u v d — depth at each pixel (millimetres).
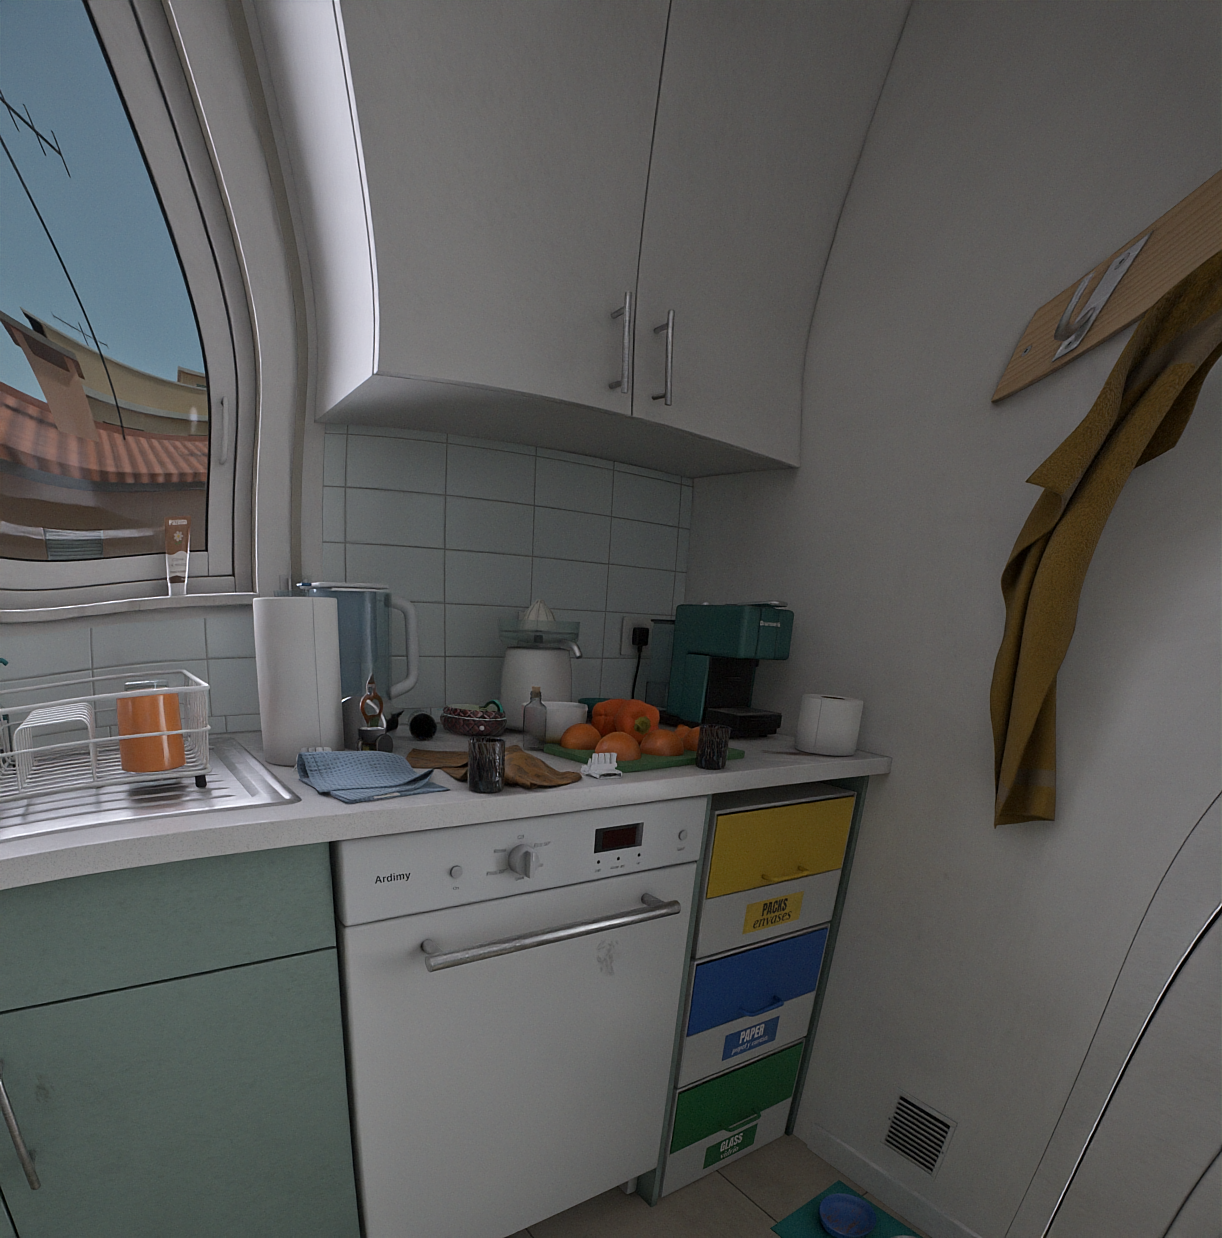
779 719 1385
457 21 817
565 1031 1092
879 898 1346
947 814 1195
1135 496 884
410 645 1232
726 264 1063
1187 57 927
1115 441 836
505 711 1348
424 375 889
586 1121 1192
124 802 786
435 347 879
